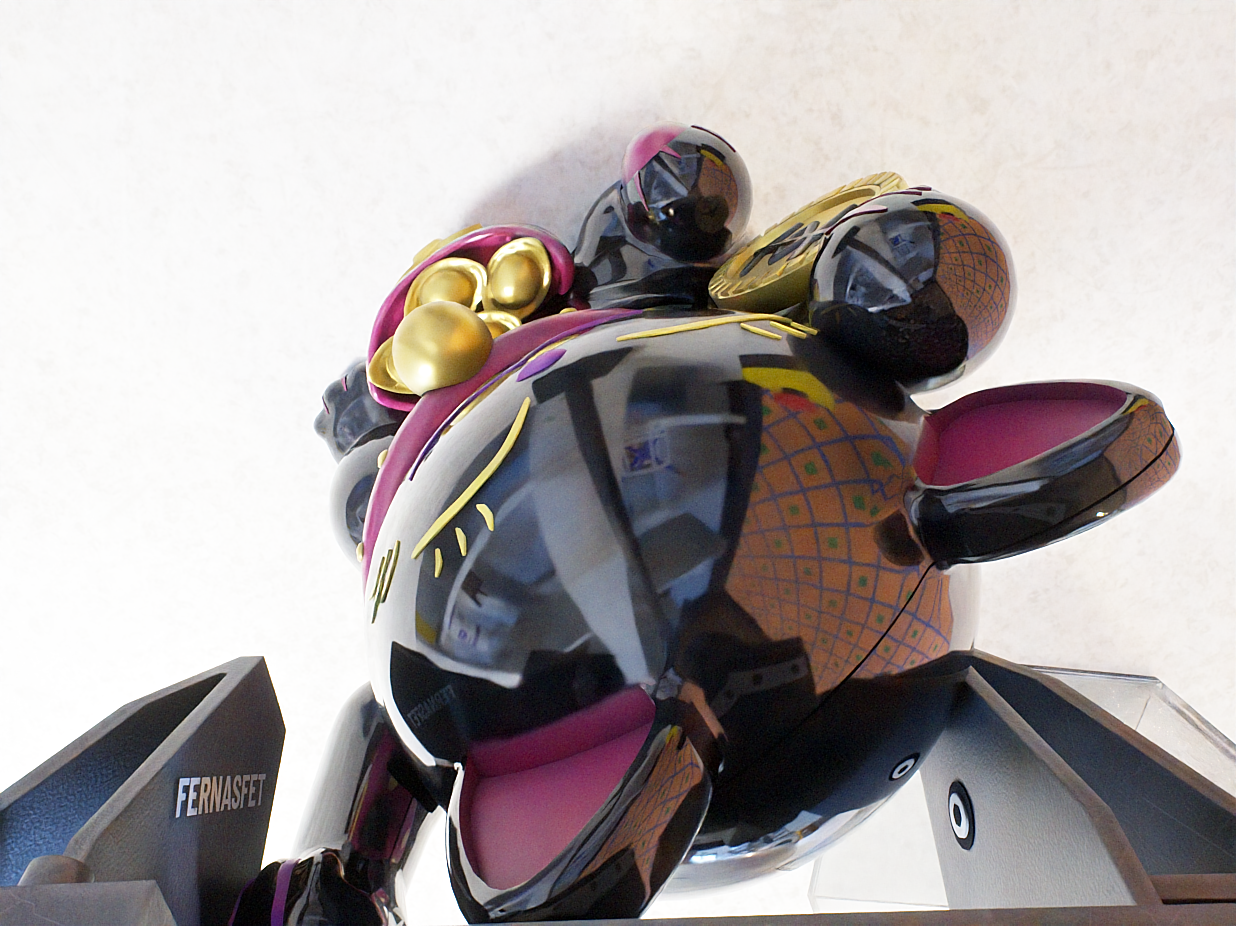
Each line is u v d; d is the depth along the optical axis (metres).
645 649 0.085
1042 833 0.088
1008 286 0.108
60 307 0.199
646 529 0.087
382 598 0.105
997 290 0.106
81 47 0.185
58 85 0.187
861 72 0.193
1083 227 0.205
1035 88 0.196
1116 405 0.092
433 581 0.096
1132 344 0.214
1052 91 0.196
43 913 0.053
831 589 0.088
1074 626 0.235
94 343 0.202
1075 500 0.085
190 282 0.199
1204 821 0.094
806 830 0.094
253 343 0.204
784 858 0.097
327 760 0.136
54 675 0.225
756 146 0.197
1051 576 0.230
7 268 0.196
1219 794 0.093
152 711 0.104
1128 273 0.209
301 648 0.226
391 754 0.134
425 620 0.096
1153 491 0.086
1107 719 0.101
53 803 0.097
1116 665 0.239
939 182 0.201
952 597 0.097
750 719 0.086
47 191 0.192
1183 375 0.216
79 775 0.098
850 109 0.195
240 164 0.193
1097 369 0.215
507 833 0.082
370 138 0.192
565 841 0.076
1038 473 0.085
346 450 0.197
